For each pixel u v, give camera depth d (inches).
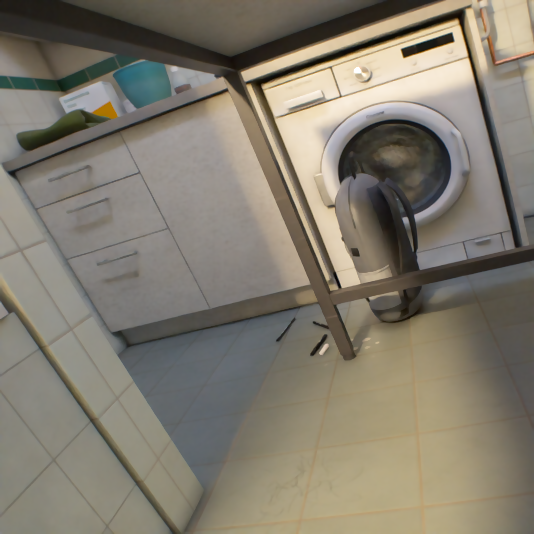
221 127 61.28
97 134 62.58
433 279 46.77
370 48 55.81
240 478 38.45
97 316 76.87
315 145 61.97
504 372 41.24
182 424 49.90
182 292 73.35
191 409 52.53
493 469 31.21
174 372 64.25
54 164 66.50
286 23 34.62
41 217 70.61
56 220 70.52
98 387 30.55
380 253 52.72
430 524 28.60
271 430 43.80
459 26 53.48
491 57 71.33
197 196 66.01
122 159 64.92
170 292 73.63
